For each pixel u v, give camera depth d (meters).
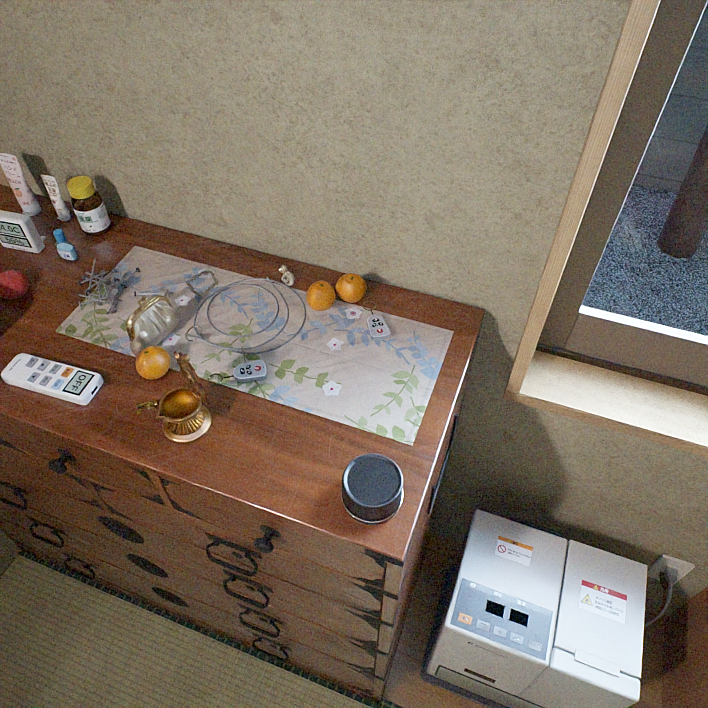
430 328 0.979
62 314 1.003
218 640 1.555
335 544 0.787
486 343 1.081
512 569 1.248
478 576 1.239
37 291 1.039
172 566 1.198
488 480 1.418
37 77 1.005
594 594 1.214
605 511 1.336
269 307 1.010
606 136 0.691
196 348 0.952
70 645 1.549
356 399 0.887
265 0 0.768
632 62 0.626
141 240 1.127
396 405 0.880
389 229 0.970
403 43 0.745
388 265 1.028
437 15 0.707
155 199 1.120
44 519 1.312
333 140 0.885
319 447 0.835
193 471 0.811
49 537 1.437
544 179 0.809
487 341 1.077
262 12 0.781
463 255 0.954
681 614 1.492
